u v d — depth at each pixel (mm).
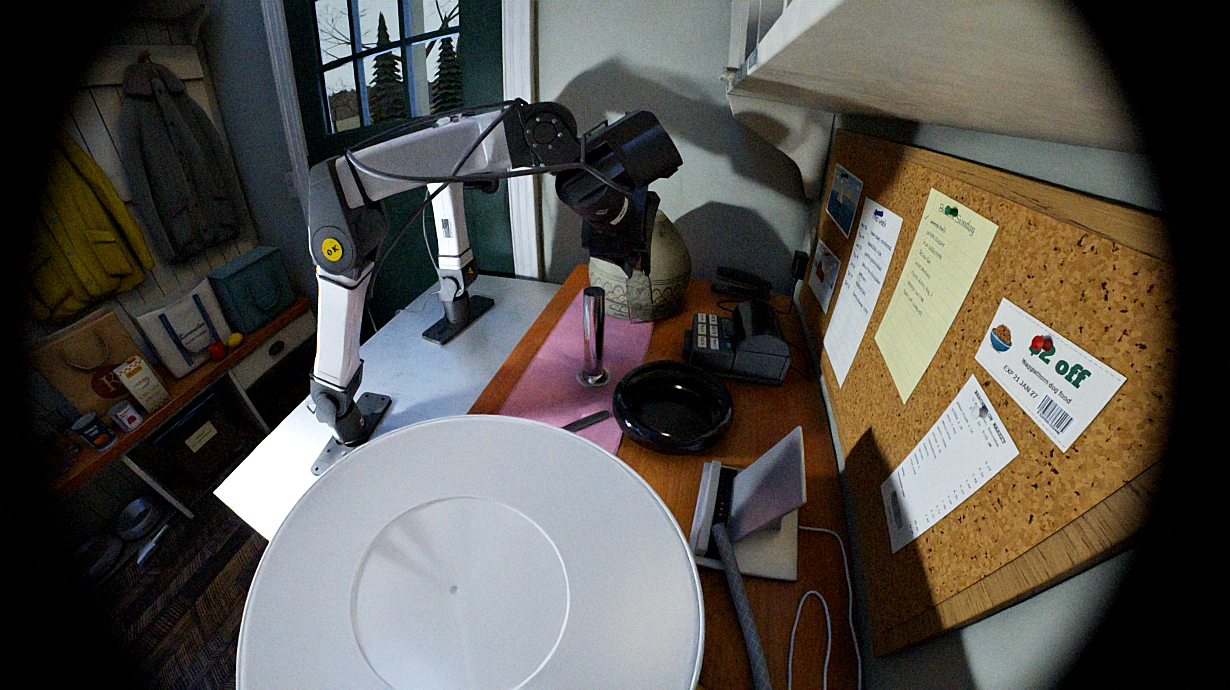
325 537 225
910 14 60
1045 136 139
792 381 628
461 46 791
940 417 249
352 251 338
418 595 204
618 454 506
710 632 302
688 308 829
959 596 168
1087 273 122
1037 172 166
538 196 986
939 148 290
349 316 406
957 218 248
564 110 296
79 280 675
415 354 755
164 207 924
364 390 655
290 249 1402
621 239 442
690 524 414
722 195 857
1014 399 168
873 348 407
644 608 206
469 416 343
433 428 329
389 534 240
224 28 844
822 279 637
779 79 268
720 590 341
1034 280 161
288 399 1539
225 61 925
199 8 750
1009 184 183
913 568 226
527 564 233
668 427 545
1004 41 54
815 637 281
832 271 587
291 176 1160
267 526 392
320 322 405
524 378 631
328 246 331
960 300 242
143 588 676
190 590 722
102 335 678
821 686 239
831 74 180
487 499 276
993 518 162
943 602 180
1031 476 142
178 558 790
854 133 496
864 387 415
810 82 242
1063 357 134
